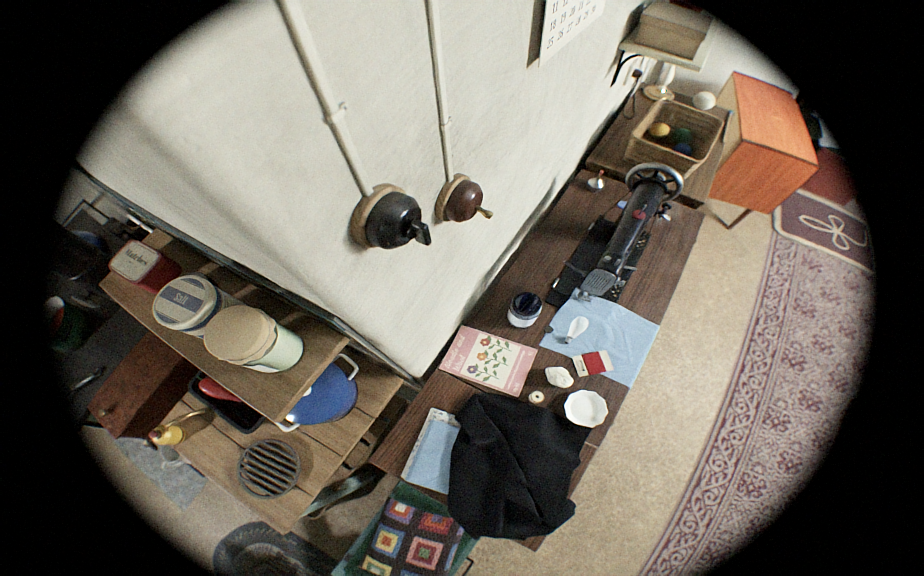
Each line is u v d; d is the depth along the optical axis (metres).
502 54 0.358
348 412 0.838
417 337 0.680
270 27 0.150
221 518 1.370
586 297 0.963
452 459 0.777
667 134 1.238
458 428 0.820
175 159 0.160
